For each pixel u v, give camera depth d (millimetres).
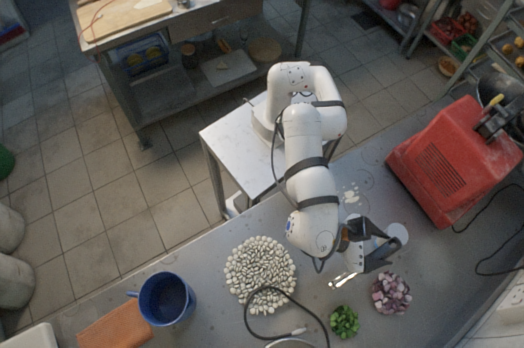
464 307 734
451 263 802
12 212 1584
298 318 727
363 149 970
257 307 725
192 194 1815
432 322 727
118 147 1950
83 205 1749
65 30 2518
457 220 783
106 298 726
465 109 666
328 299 751
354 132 2085
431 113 1060
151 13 1269
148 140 1977
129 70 1962
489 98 869
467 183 669
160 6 1295
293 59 2091
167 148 1961
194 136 2014
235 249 787
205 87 1935
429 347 669
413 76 2388
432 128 703
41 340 614
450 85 1111
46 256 1591
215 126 1009
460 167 671
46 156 1896
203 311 726
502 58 897
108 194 1791
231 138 989
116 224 1706
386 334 713
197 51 2049
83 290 1522
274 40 2135
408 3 2404
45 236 1645
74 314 701
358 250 599
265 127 925
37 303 1467
